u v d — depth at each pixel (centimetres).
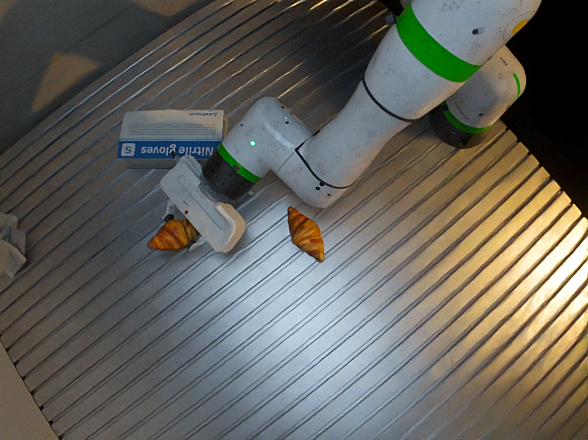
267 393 86.0
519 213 94.3
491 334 88.9
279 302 90.3
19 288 91.1
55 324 89.2
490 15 41.6
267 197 95.6
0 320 89.3
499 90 75.7
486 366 86.7
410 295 90.4
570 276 92.0
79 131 99.9
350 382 87.5
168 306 90.5
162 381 87.0
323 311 89.8
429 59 48.2
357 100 60.1
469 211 94.5
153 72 103.4
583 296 89.7
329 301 91.5
